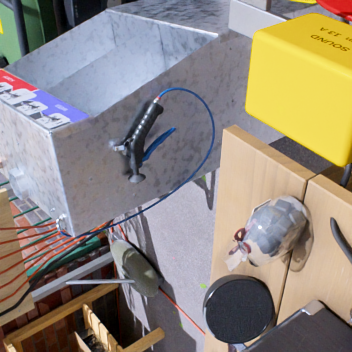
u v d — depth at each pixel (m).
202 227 2.276
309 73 0.496
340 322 0.611
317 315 0.618
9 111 1.060
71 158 0.969
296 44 0.507
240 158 0.664
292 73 0.513
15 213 3.482
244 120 1.223
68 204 1.001
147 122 1.012
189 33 1.170
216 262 0.811
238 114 1.203
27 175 1.131
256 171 0.648
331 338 0.593
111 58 1.205
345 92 0.472
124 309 3.502
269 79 0.542
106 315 3.625
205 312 0.713
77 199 1.011
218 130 1.181
